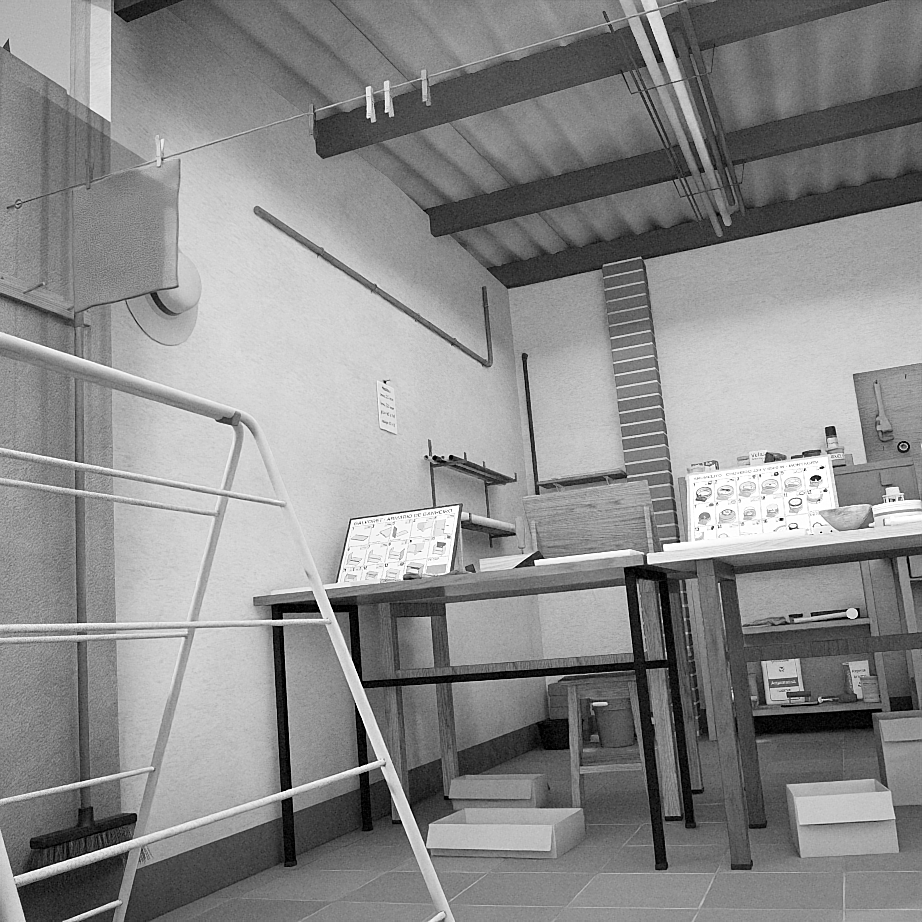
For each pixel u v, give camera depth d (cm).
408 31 327.6
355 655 333.5
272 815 284.1
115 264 204.8
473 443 497.2
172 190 202.2
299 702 307.3
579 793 324.9
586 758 350.7
